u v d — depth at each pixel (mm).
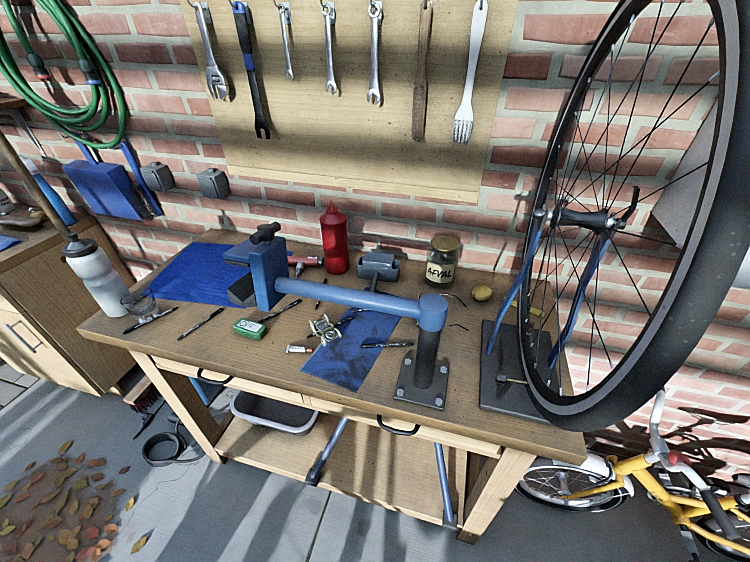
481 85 746
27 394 1705
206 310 917
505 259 1028
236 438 1372
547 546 1222
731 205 228
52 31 958
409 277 1037
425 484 1239
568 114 683
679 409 1217
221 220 1240
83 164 1201
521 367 680
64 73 1034
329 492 1363
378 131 869
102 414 1621
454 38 707
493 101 759
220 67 875
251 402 1476
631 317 1031
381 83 797
